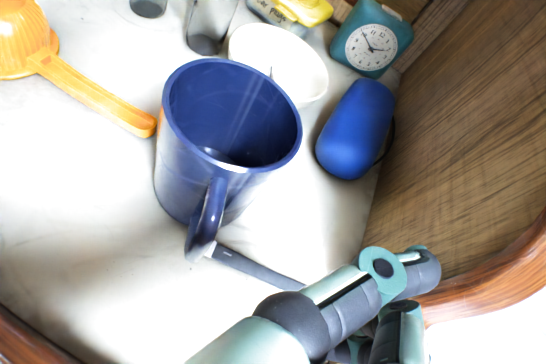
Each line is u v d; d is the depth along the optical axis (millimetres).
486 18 287
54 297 157
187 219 198
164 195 191
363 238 270
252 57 318
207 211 136
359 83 335
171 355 168
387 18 342
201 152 137
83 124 214
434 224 192
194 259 156
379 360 60
